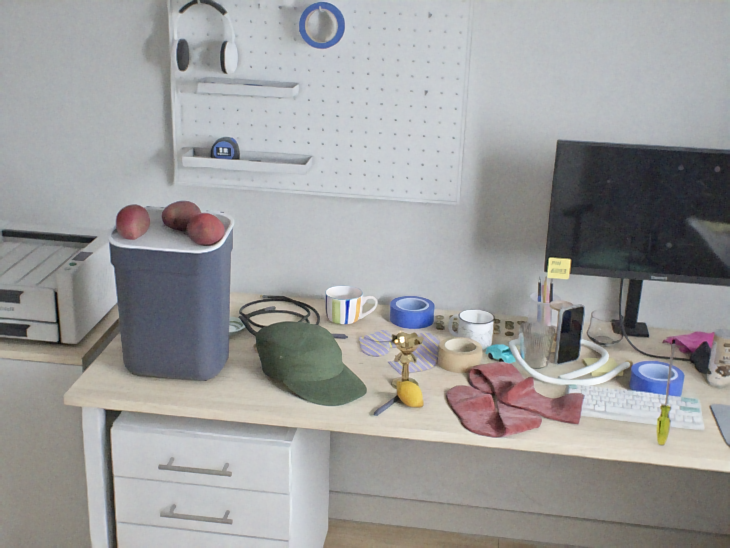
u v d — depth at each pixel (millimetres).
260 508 2367
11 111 2825
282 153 2729
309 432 2547
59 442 2645
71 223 2920
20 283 2563
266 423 2249
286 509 2358
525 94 2608
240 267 2894
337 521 3125
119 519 2435
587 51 2550
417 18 2554
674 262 2442
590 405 2285
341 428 2227
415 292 2845
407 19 2558
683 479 2931
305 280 2879
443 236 2775
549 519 3029
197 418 2398
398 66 2603
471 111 2643
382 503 3092
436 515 3080
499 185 2702
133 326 2318
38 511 2733
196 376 2352
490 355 2531
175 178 2795
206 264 2232
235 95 2691
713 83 2535
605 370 2474
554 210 2444
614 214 2427
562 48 2555
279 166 2638
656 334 2706
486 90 2619
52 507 2722
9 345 2594
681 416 2252
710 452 2153
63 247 2813
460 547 3024
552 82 2588
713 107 2555
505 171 2686
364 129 2674
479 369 2418
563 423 2246
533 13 2536
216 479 2356
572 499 3006
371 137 2679
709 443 2187
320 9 2506
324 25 2619
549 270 2490
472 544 3039
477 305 2832
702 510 2958
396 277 2837
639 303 2696
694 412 2267
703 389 2420
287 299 2824
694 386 2433
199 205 2844
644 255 2447
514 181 2693
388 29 2574
